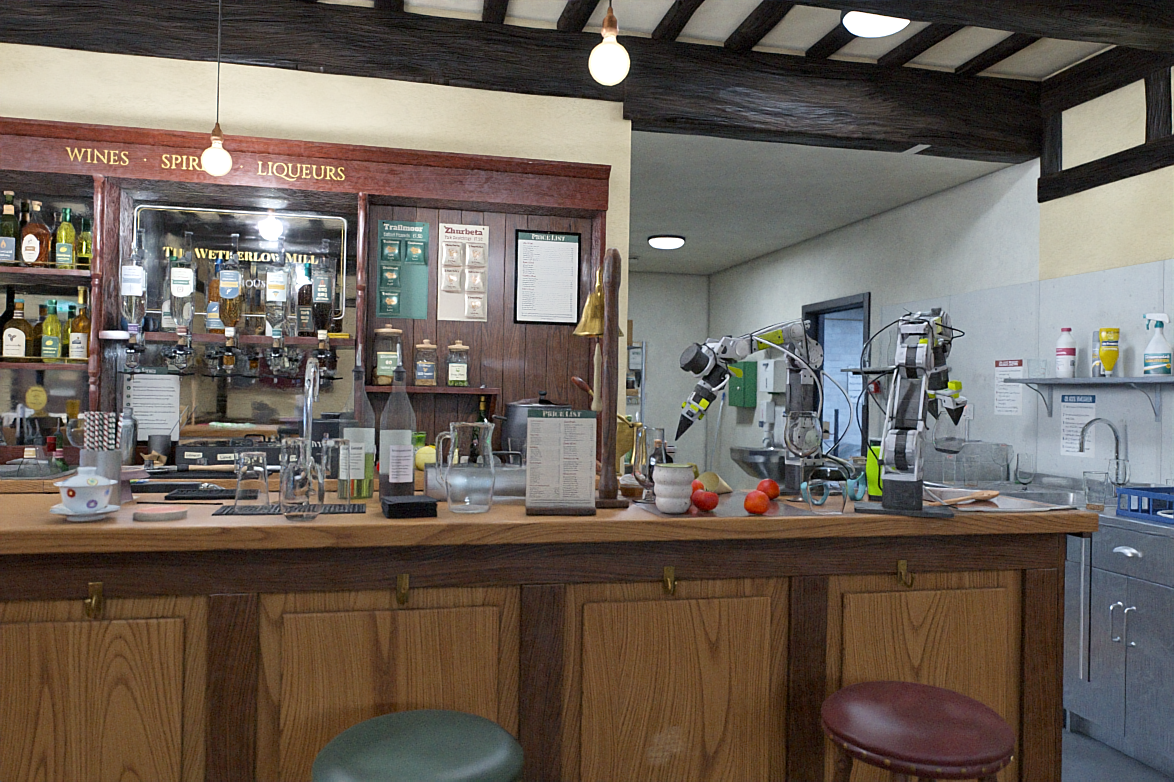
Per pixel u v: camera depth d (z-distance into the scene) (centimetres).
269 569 167.4
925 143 421.2
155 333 325.8
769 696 191.3
